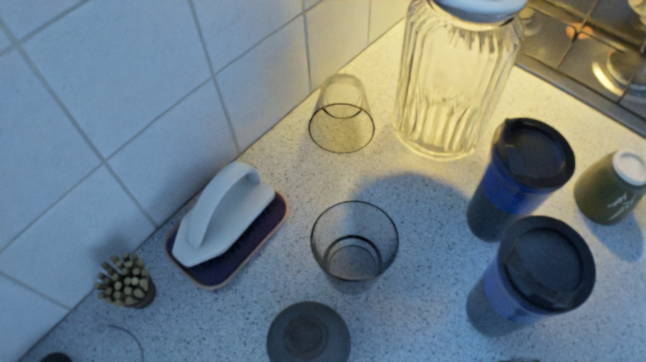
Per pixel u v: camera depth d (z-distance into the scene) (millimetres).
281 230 510
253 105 536
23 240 349
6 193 311
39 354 426
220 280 463
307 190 541
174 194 505
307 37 544
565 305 279
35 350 428
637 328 415
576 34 667
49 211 360
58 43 283
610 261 464
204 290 470
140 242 500
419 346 426
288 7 478
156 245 503
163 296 466
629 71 617
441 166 554
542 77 640
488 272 353
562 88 625
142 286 412
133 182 435
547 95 625
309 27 534
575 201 511
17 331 397
